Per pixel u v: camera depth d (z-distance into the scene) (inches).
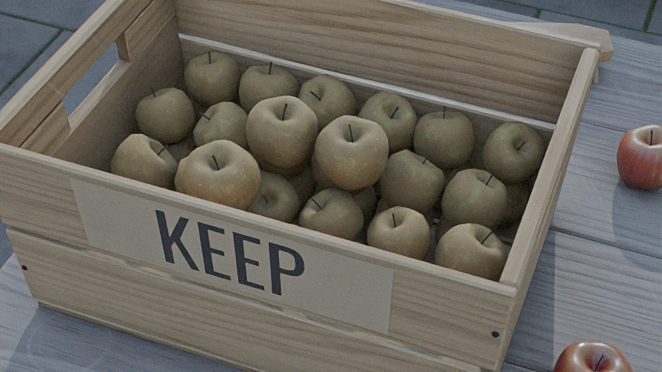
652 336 33.68
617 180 38.80
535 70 32.63
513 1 101.86
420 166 31.89
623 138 37.80
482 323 25.58
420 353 27.80
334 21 34.01
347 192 31.18
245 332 30.18
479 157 36.56
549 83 32.83
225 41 36.55
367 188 34.11
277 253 26.36
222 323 30.25
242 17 35.35
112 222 28.02
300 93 35.06
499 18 45.84
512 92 33.67
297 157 30.70
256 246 26.45
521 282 25.41
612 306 34.52
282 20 34.80
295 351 30.00
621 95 42.30
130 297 31.01
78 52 30.65
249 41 36.13
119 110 34.35
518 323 33.90
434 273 24.72
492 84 33.71
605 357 30.32
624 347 33.34
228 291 29.11
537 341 33.41
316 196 31.42
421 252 30.52
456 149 33.53
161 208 26.64
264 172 31.55
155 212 26.89
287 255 26.27
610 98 42.15
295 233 25.48
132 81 34.62
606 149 40.00
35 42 94.80
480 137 35.78
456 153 33.64
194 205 26.07
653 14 100.73
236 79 35.69
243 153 29.07
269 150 30.43
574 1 102.00
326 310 27.65
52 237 29.85
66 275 31.36
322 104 34.29
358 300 26.72
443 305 25.58
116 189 26.72
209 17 35.91
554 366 30.90
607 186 38.55
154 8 34.57
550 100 33.37
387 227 30.61
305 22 34.50
